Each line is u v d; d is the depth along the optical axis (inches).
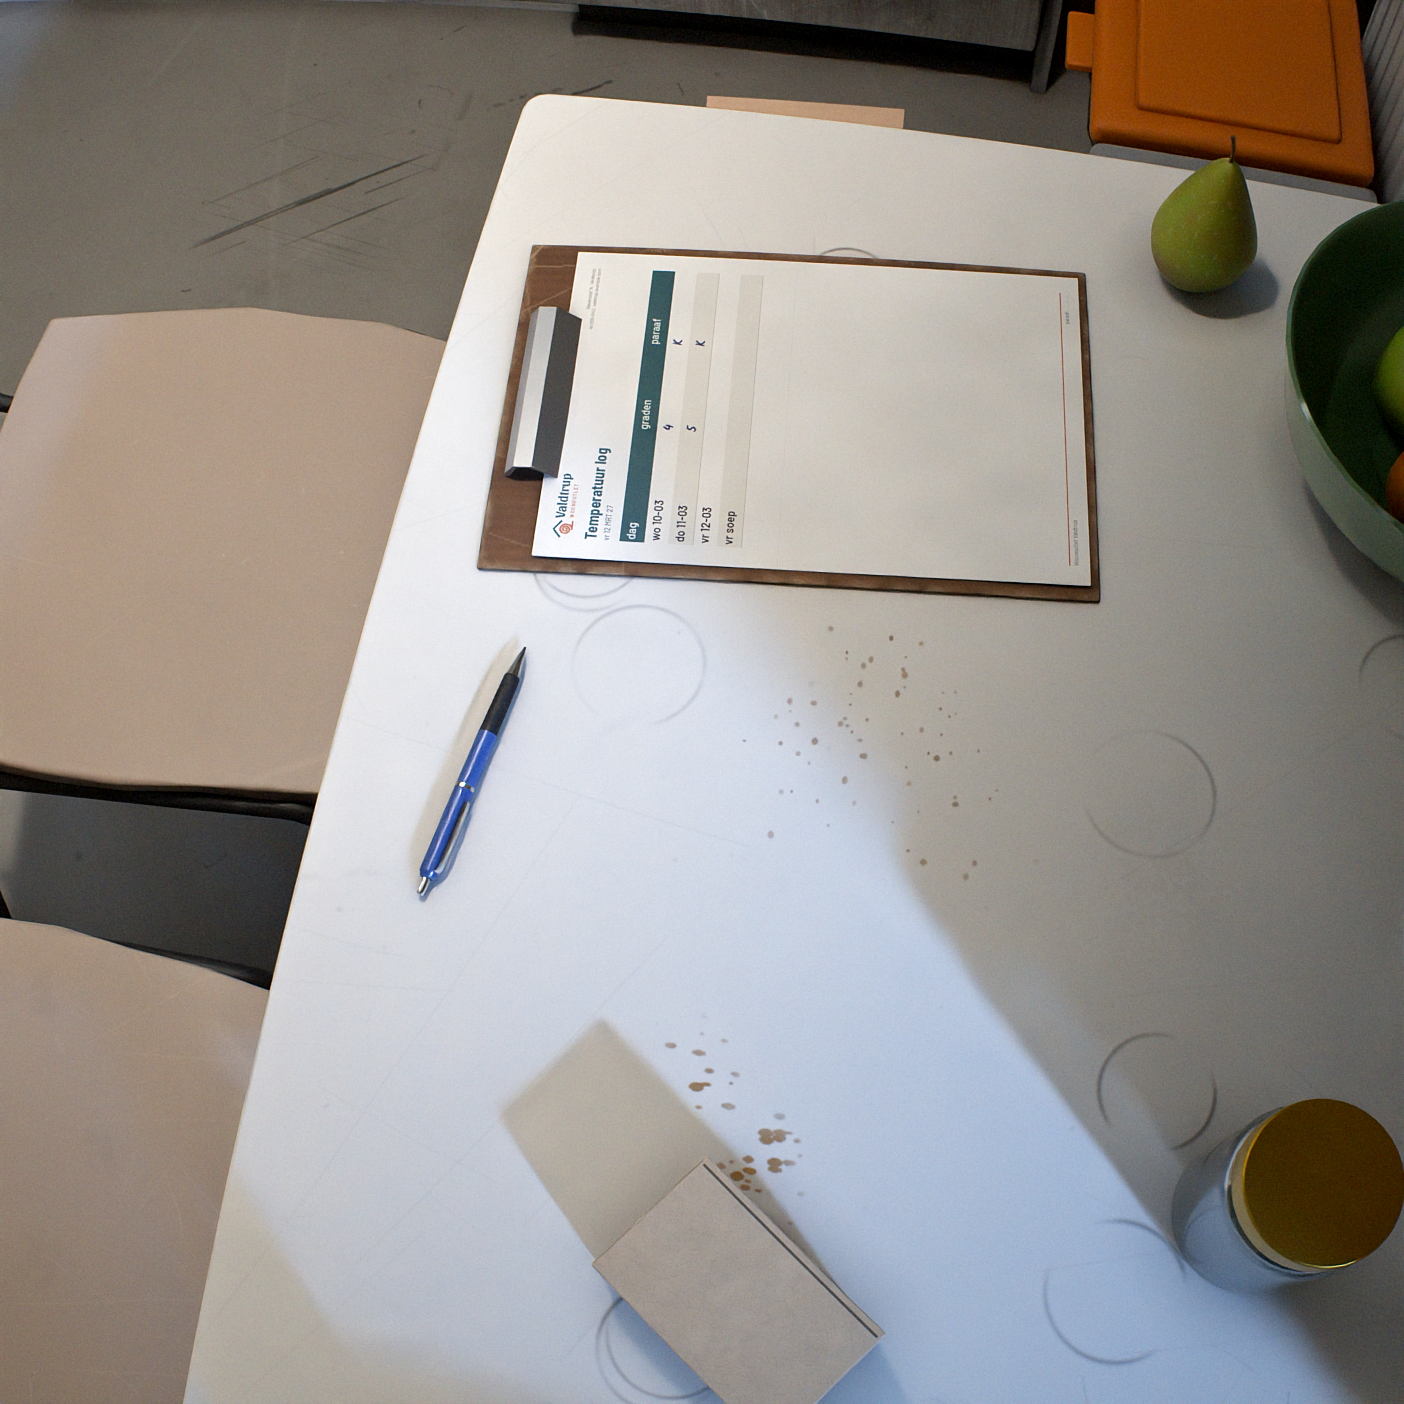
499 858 31.18
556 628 33.20
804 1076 29.58
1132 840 31.54
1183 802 31.88
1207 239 34.74
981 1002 30.20
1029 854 31.40
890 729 32.42
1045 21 73.96
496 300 36.61
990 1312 27.86
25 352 71.33
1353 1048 29.88
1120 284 37.11
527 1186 28.64
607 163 38.38
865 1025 29.99
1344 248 33.46
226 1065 40.98
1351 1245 24.02
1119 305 36.86
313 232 74.16
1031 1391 27.29
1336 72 56.71
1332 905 31.05
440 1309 27.68
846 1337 25.97
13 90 78.72
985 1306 27.91
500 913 30.73
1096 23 57.70
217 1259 27.88
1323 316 34.55
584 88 78.09
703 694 32.66
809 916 30.83
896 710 32.58
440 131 76.85
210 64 79.10
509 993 30.10
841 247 37.37
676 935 30.63
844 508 34.29
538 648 33.01
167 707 44.82
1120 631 33.40
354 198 75.04
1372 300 35.23
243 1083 40.95
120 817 62.04
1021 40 73.44
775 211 37.80
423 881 30.67
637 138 38.73
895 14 73.11
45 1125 39.90
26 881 60.84
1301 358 34.21
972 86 78.56
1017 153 38.74
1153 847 31.49
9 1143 39.63
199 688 45.12
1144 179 38.51
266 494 47.95
